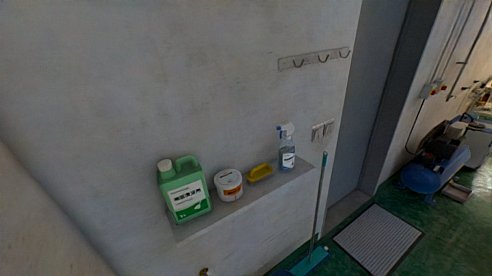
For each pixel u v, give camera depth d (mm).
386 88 1813
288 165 949
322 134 1191
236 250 1214
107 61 520
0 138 473
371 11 1309
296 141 1105
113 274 768
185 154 757
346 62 1070
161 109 642
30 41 438
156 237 838
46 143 520
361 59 1463
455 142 2138
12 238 398
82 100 524
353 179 2325
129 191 693
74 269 550
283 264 1691
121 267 802
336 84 1099
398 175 2607
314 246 1882
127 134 616
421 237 1890
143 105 608
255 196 841
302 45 857
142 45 547
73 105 518
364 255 1777
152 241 835
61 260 513
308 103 1032
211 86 705
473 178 2512
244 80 769
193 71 650
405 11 1522
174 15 560
